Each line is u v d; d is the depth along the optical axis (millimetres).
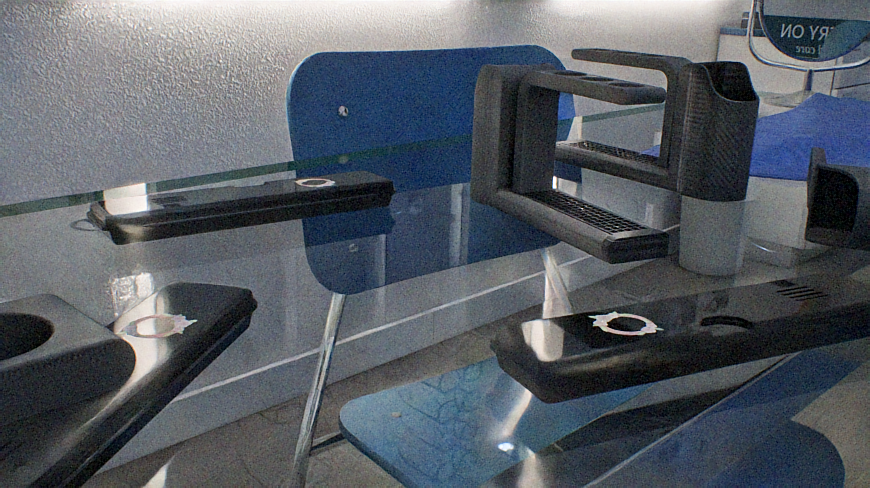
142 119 1523
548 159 621
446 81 998
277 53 1690
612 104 2559
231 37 1610
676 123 689
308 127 865
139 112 1516
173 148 1578
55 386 141
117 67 1470
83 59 1427
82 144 1458
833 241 571
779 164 798
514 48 1055
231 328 377
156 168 1564
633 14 2527
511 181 633
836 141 854
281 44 1691
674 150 695
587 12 2368
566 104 1092
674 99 698
